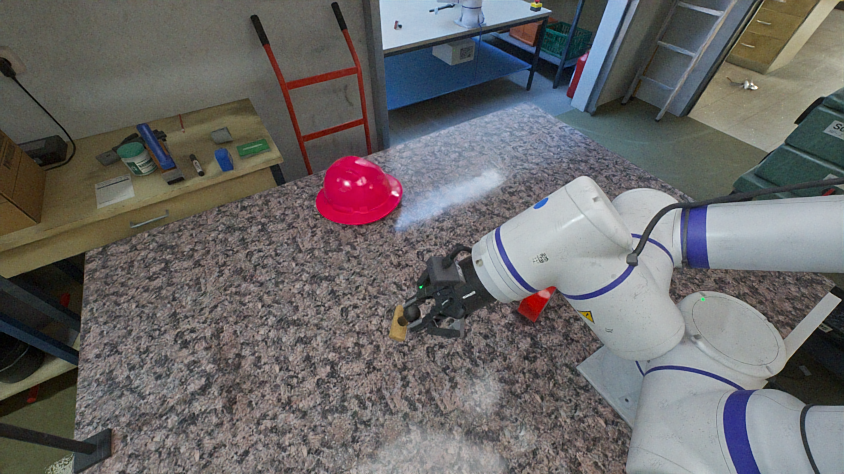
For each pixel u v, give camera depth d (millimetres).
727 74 3695
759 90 3441
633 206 484
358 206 1098
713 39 2672
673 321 390
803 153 1232
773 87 3489
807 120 1187
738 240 390
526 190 1245
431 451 698
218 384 786
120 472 673
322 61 1619
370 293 950
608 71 2839
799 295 949
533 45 3616
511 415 743
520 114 1612
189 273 994
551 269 383
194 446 703
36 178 1102
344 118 1881
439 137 1479
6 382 1317
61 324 1504
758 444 399
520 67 3259
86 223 1041
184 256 1036
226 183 1217
